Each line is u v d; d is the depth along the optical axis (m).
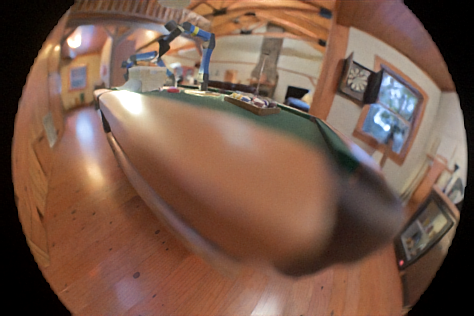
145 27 1.705
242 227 0.069
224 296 0.434
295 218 0.058
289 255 0.060
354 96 1.219
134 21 1.329
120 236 0.520
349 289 0.402
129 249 0.485
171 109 0.147
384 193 0.104
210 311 0.345
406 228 0.523
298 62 5.547
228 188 0.071
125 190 0.829
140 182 0.279
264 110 0.484
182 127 0.103
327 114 1.522
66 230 0.279
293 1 2.069
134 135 0.112
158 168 0.100
